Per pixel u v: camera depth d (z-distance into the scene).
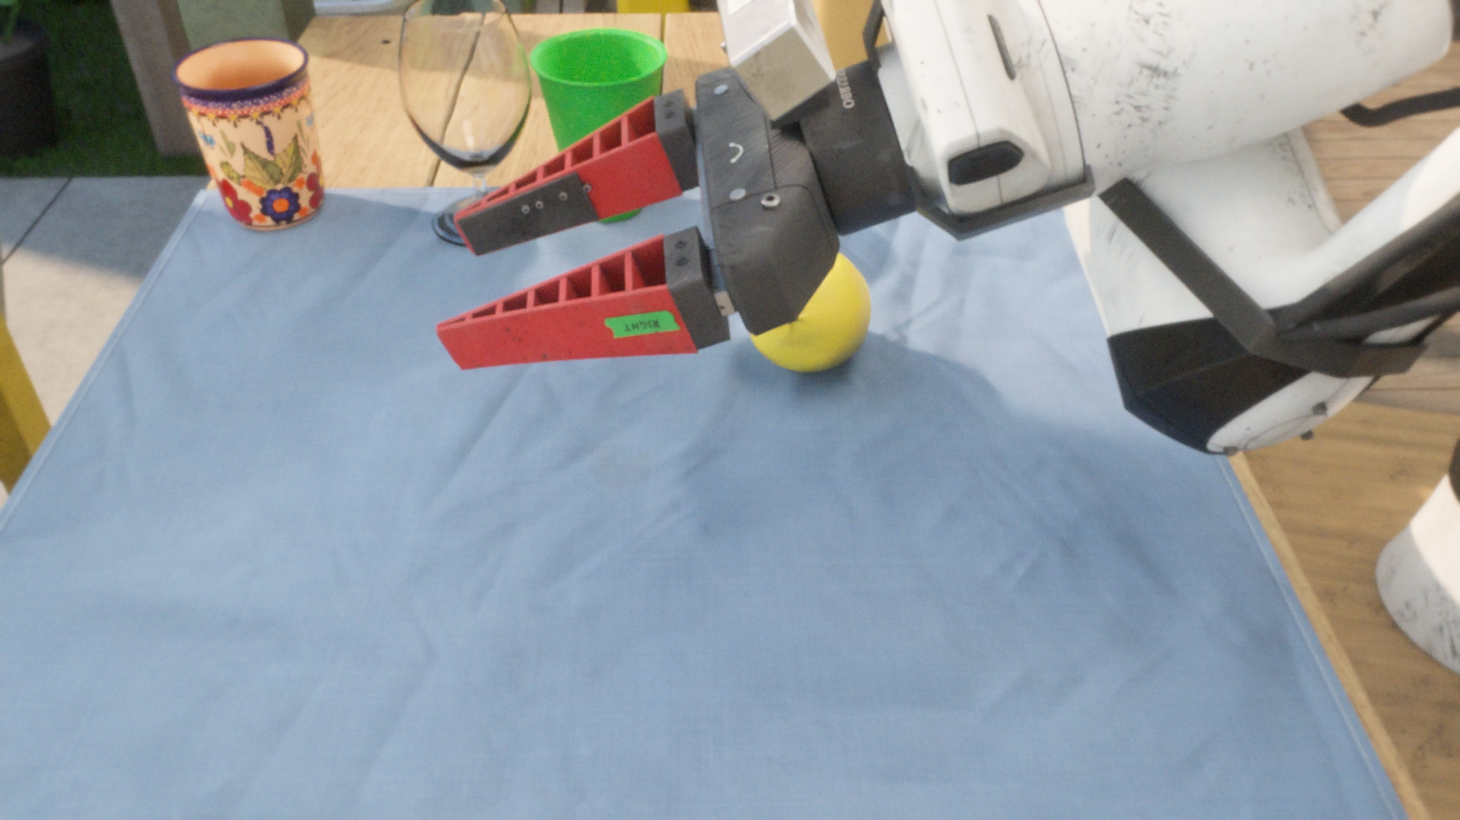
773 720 0.510
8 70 2.526
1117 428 0.654
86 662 0.534
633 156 0.488
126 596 0.563
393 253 0.789
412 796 0.482
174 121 2.615
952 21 0.362
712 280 0.416
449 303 0.746
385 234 0.807
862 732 0.505
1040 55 0.400
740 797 0.482
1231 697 0.518
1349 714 0.512
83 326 2.189
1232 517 0.602
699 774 0.490
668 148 0.487
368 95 0.971
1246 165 0.461
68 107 2.874
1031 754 0.497
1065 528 0.596
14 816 0.476
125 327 0.727
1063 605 0.558
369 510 0.607
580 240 0.801
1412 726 0.691
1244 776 0.489
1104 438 0.648
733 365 0.697
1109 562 0.579
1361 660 0.727
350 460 0.635
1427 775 0.666
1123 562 0.579
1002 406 0.668
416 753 0.498
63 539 0.592
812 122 0.429
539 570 0.575
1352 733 0.504
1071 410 0.666
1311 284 0.431
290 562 0.580
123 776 0.490
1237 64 0.396
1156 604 0.558
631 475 0.626
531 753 0.498
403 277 0.768
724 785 0.486
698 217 0.823
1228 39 0.393
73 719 0.511
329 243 0.799
